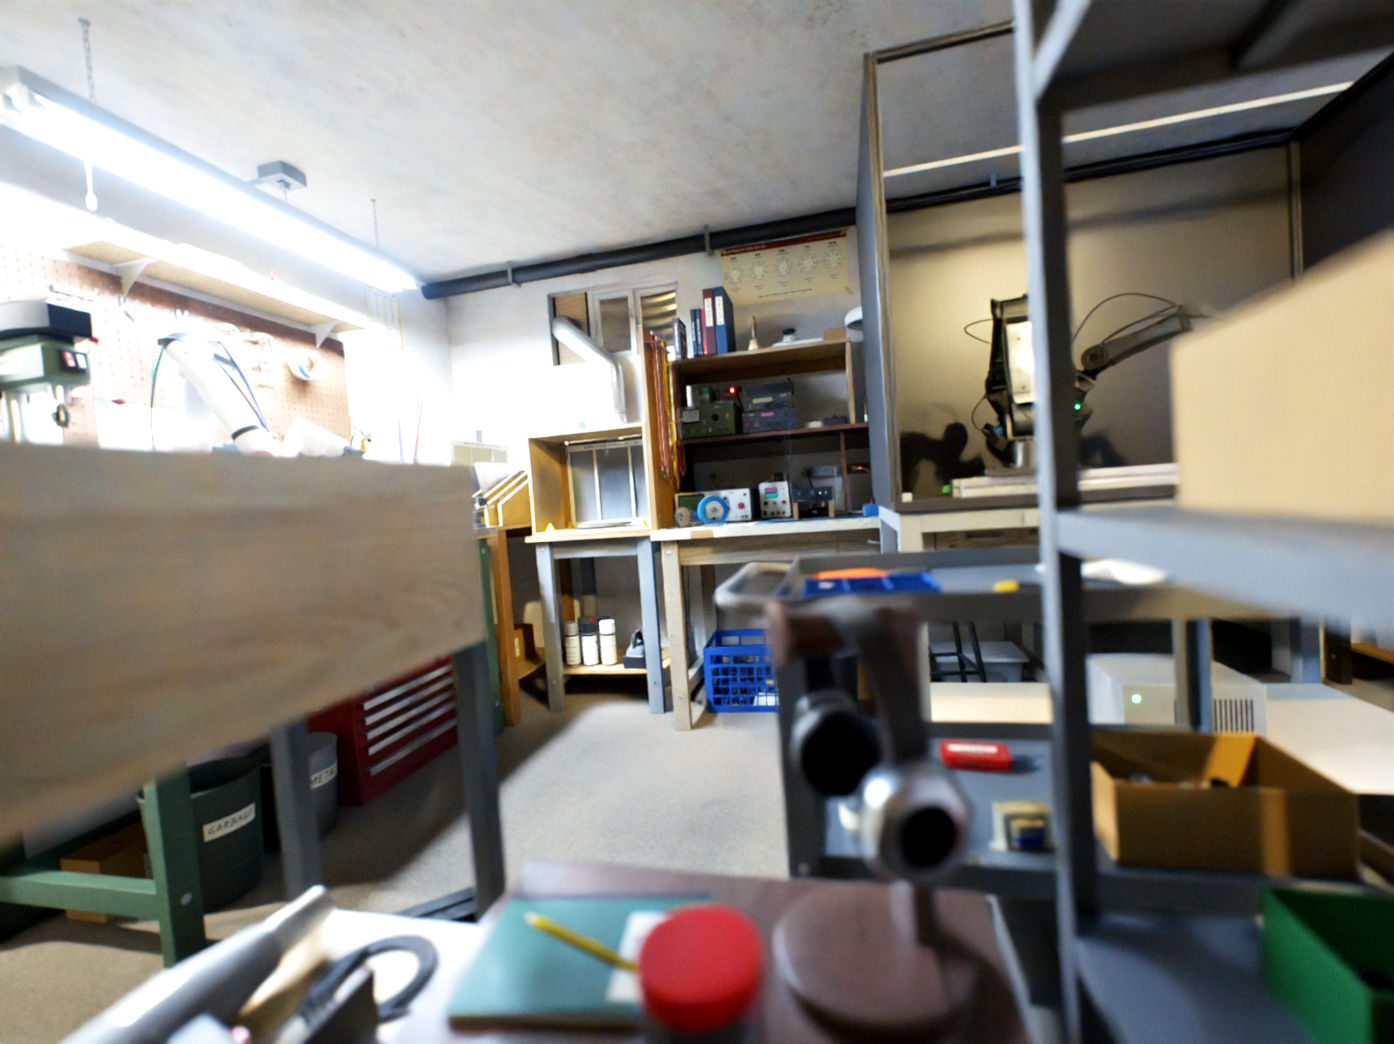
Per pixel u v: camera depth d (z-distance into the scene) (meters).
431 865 1.569
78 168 1.670
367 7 1.428
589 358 2.930
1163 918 0.758
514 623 3.259
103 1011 1.161
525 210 2.448
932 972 0.419
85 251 1.637
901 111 1.978
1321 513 0.320
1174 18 0.457
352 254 2.105
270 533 0.404
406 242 2.654
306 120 1.809
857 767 0.501
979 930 0.481
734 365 2.779
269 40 1.503
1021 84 0.526
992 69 1.806
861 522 2.124
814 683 0.512
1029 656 2.449
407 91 1.718
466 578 0.611
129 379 1.739
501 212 2.450
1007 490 1.278
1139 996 0.467
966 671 2.127
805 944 0.454
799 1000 0.415
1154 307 1.846
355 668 0.467
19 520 0.281
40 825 0.282
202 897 1.432
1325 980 0.405
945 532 2.126
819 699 1.053
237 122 1.796
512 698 2.530
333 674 0.446
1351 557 0.218
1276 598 0.257
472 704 0.618
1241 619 2.890
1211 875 0.626
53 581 0.292
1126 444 1.885
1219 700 1.358
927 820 0.374
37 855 1.448
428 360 3.072
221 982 0.525
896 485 1.323
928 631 2.770
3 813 0.270
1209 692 0.891
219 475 0.373
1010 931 0.762
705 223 2.682
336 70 1.619
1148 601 0.576
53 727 0.288
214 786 1.614
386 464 0.512
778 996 0.432
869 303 1.606
